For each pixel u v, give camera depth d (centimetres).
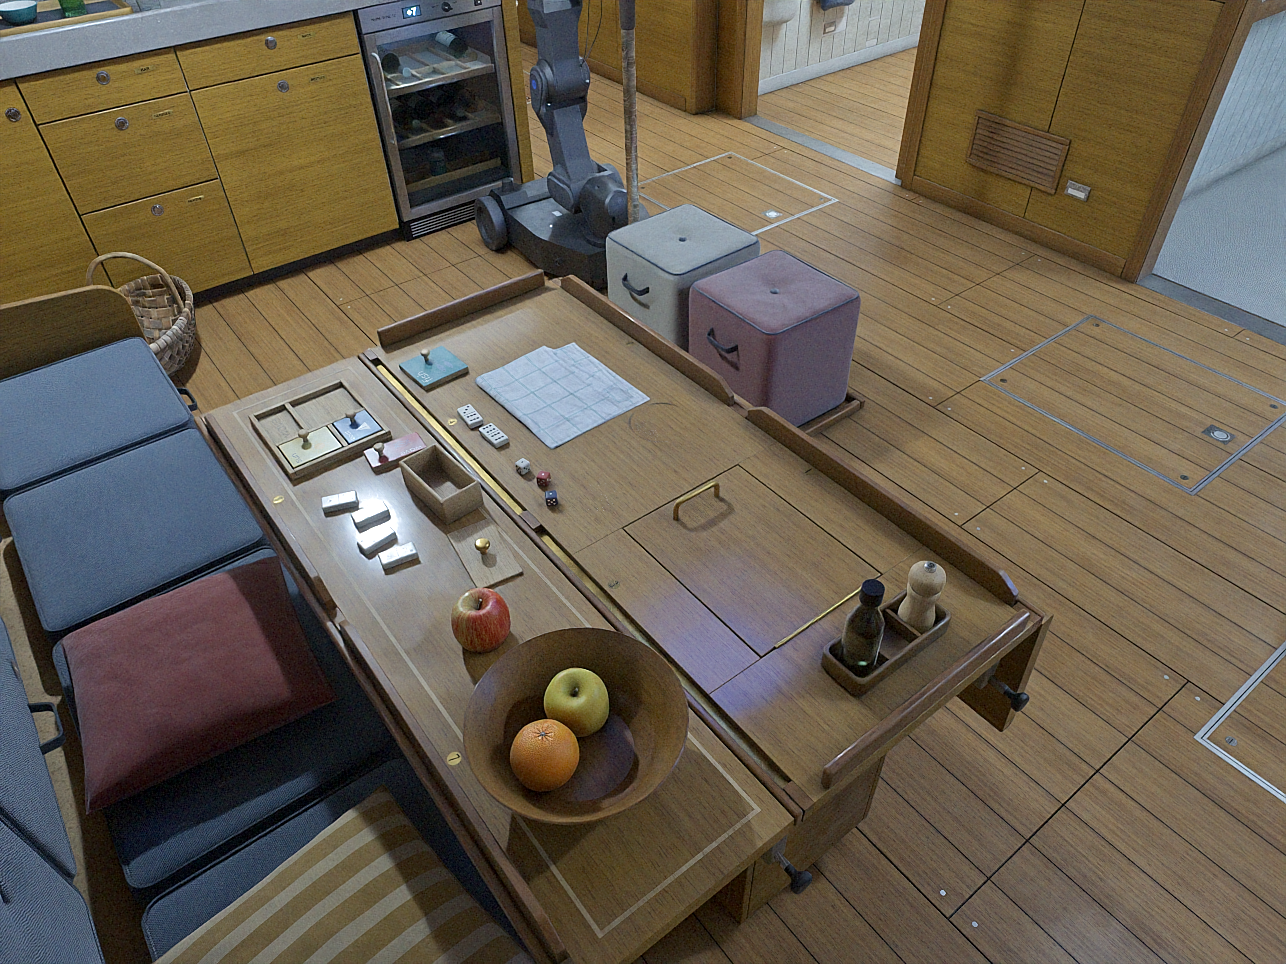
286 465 140.4
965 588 120.6
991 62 326.0
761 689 109.3
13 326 211.5
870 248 341.7
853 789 149.2
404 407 154.8
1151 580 215.1
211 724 130.9
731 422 148.4
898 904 159.9
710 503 134.0
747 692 109.0
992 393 271.8
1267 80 355.8
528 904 87.1
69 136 265.9
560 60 296.9
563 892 91.6
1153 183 298.6
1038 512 233.2
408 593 122.2
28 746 121.1
